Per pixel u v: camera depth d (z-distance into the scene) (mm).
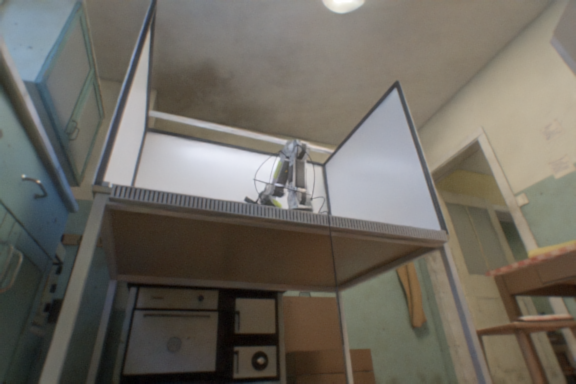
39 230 905
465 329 1177
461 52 2703
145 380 1587
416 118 3406
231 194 2115
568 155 2116
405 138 1721
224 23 2391
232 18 2360
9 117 675
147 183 1928
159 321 1712
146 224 1094
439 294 2958
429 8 2356
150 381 1592
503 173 2524
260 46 2576
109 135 987
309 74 2844
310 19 2395
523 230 2314
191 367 1655
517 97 2508
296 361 2006
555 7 2323
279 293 2038
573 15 567
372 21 2428
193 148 2178
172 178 2008
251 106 3153
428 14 2396
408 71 2857
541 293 1794
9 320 809
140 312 1703
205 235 1200
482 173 4452
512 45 2608
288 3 2282
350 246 1376
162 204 914
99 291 1970
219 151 2249
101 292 1971
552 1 2346
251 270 1624
